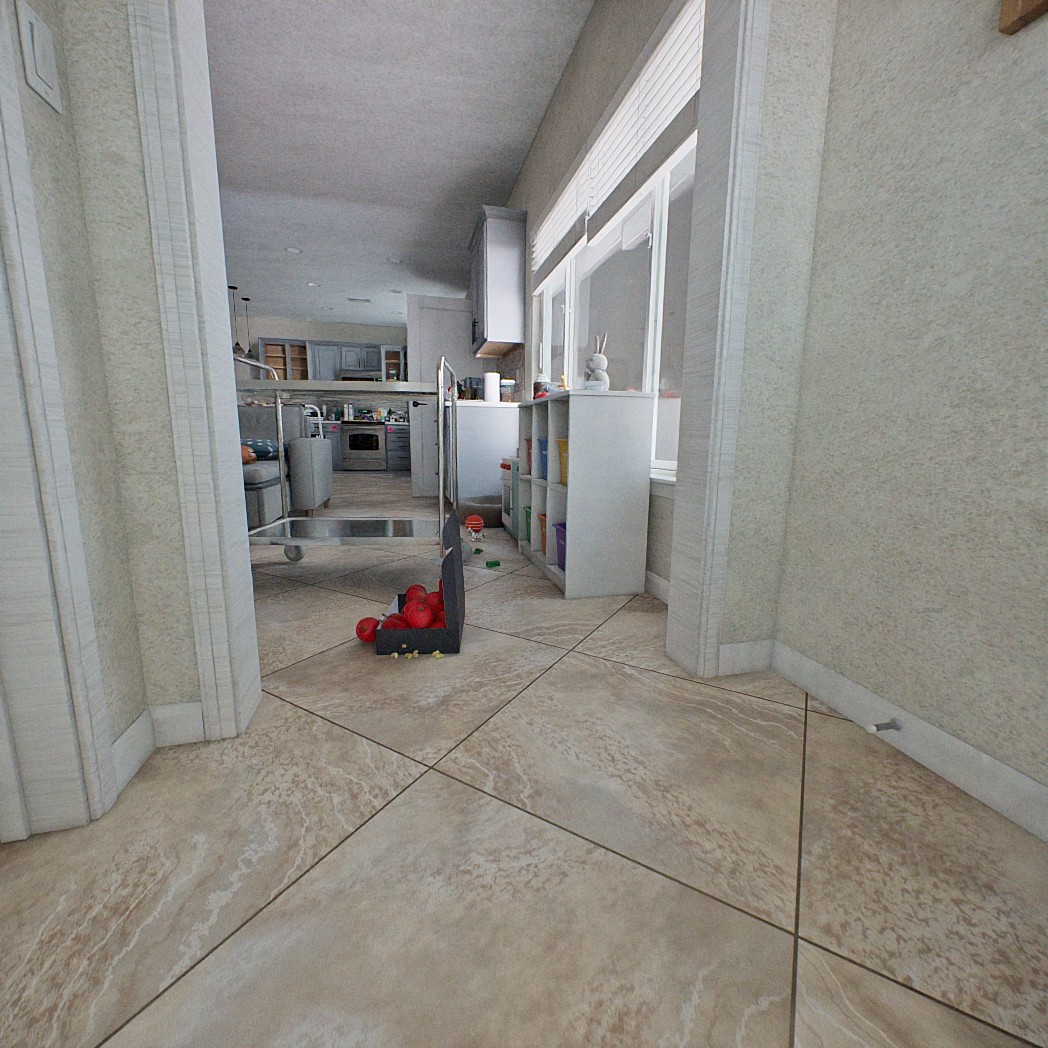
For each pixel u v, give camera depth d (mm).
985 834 774
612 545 1908
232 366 1018
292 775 891
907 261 952
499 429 3947
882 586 1022
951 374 882
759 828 781
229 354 1002
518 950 590
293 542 1903
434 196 4294
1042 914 643
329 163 3796
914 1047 500
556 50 2670
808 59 1088
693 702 1156
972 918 637
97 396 834
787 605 1280
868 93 1020
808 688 1206
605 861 717
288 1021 516
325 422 8698
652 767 924
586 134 2520
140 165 824
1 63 629
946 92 876
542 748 977
